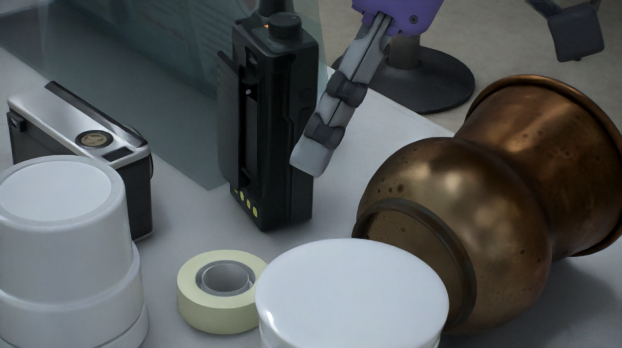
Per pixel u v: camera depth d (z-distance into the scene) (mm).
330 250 552
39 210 573
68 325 585
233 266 661
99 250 578
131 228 698
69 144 684
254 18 690
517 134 630
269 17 659
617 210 651
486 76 2526
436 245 586
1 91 866
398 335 500
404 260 547
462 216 575
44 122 702
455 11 2817
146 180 690
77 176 601
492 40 2684
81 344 594
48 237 561
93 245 574
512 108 648
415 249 598
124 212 591
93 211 572
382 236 612
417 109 2358
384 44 612
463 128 660
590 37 556
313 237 719
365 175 783
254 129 704
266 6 681
